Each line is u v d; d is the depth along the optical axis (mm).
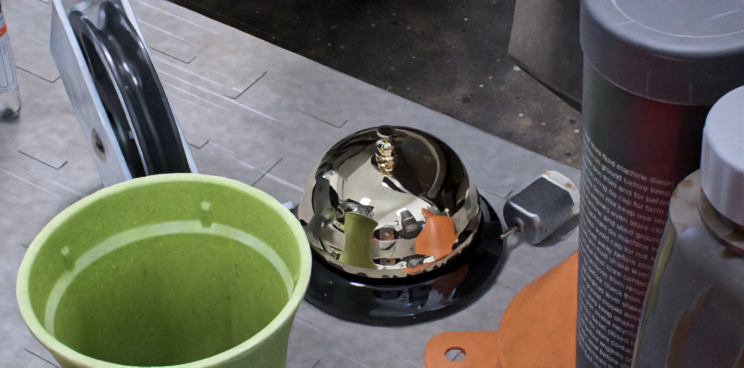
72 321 697
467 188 767
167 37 903
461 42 1708
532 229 786
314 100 865
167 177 702
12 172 840
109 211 700
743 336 472
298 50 1711
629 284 557
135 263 712
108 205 699
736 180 459
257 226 698
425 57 1695
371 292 762
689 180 497
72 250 695
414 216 750
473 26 1723
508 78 1670
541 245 793
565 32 1134
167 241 712
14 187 833
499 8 1740
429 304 762
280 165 835
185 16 914
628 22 508
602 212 549
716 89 505
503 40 1707
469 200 768
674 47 500
